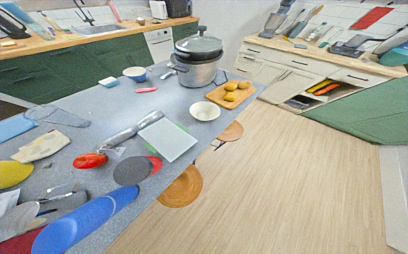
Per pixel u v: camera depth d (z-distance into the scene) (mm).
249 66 1415
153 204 943
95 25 1203
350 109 1185
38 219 191
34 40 901
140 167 227
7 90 889
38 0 918
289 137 1401
